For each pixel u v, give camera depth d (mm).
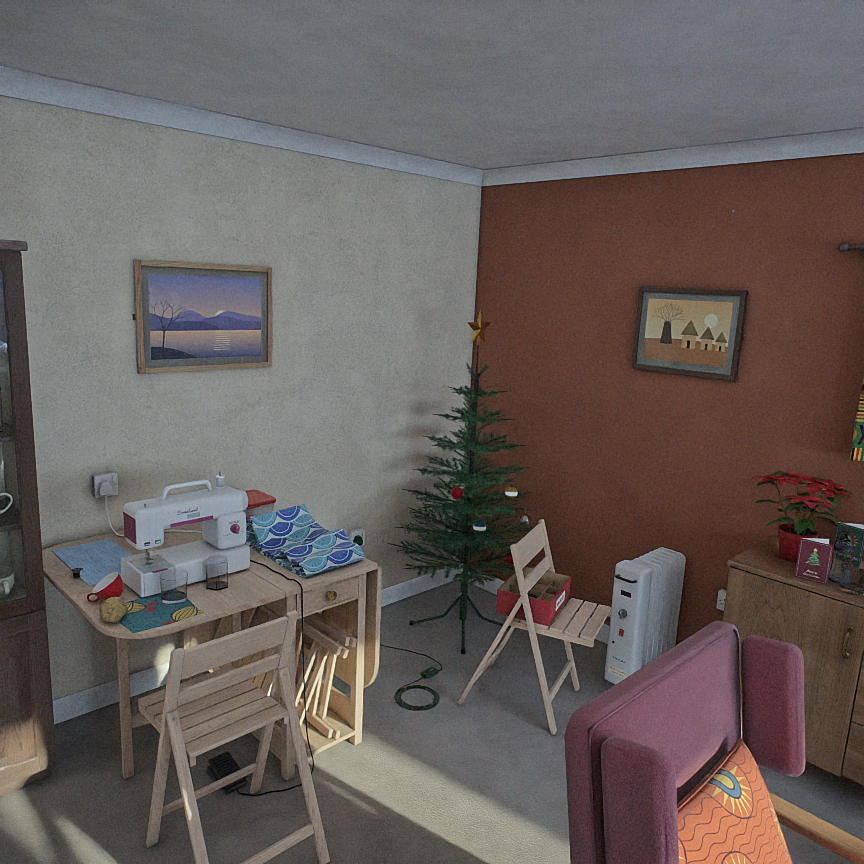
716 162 3015
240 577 2474
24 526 2282
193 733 2102
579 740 1238
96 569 2483
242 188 2993
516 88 2270
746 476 3076
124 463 2851
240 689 2337
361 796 2507
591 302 3540
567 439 3734
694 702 1463
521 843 2328
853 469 2772
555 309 3700
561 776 2657
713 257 3077
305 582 2457
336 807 2450
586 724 1243
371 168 3431
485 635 3708
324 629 2775
